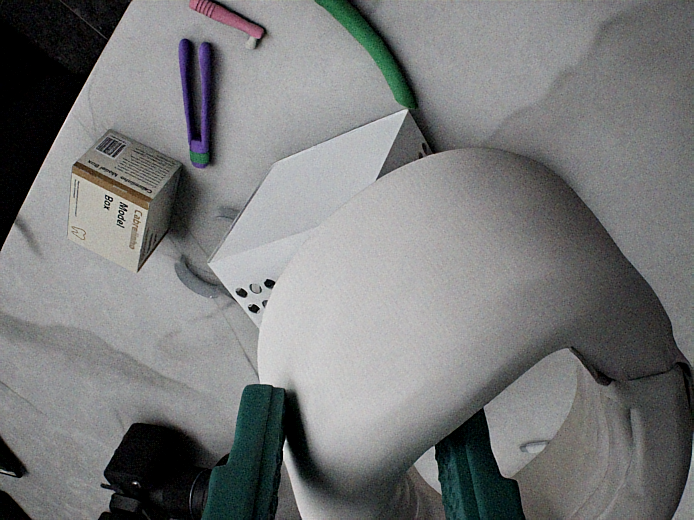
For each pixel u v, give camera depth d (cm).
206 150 56.7
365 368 16.4
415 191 19.4
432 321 16.1
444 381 15.4
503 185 19.1
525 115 47.4
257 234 46.6
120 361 82.9
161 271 69.6
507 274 16.2
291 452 18.4
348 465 16.2
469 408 15.7
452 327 15.8
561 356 61.1
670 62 41.7
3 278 79.5
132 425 88.6
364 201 20.0
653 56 41.8
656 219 49.4
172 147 58.6
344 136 52.5
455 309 16.0
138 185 56.0
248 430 16.7
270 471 15.4
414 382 15.5
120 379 85.7
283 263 44.7
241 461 15.6
